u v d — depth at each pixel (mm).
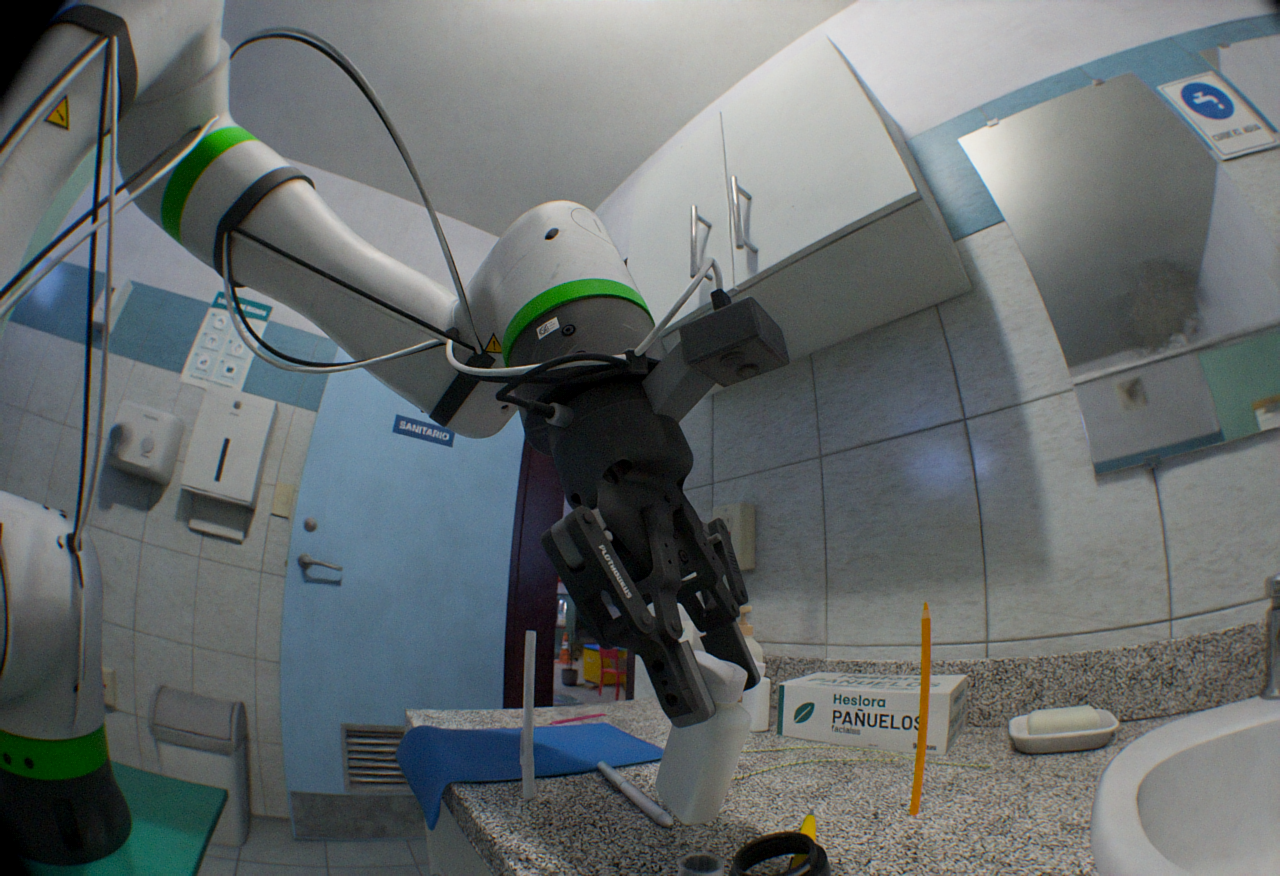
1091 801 169
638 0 912
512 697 1521
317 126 1149
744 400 894
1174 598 277
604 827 259
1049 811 183
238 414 1034
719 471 905
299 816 823
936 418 583
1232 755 111
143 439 748
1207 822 99
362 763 1053
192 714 668
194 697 718
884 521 617
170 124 125
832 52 554
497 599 1548
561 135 1456
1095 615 355
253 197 209
